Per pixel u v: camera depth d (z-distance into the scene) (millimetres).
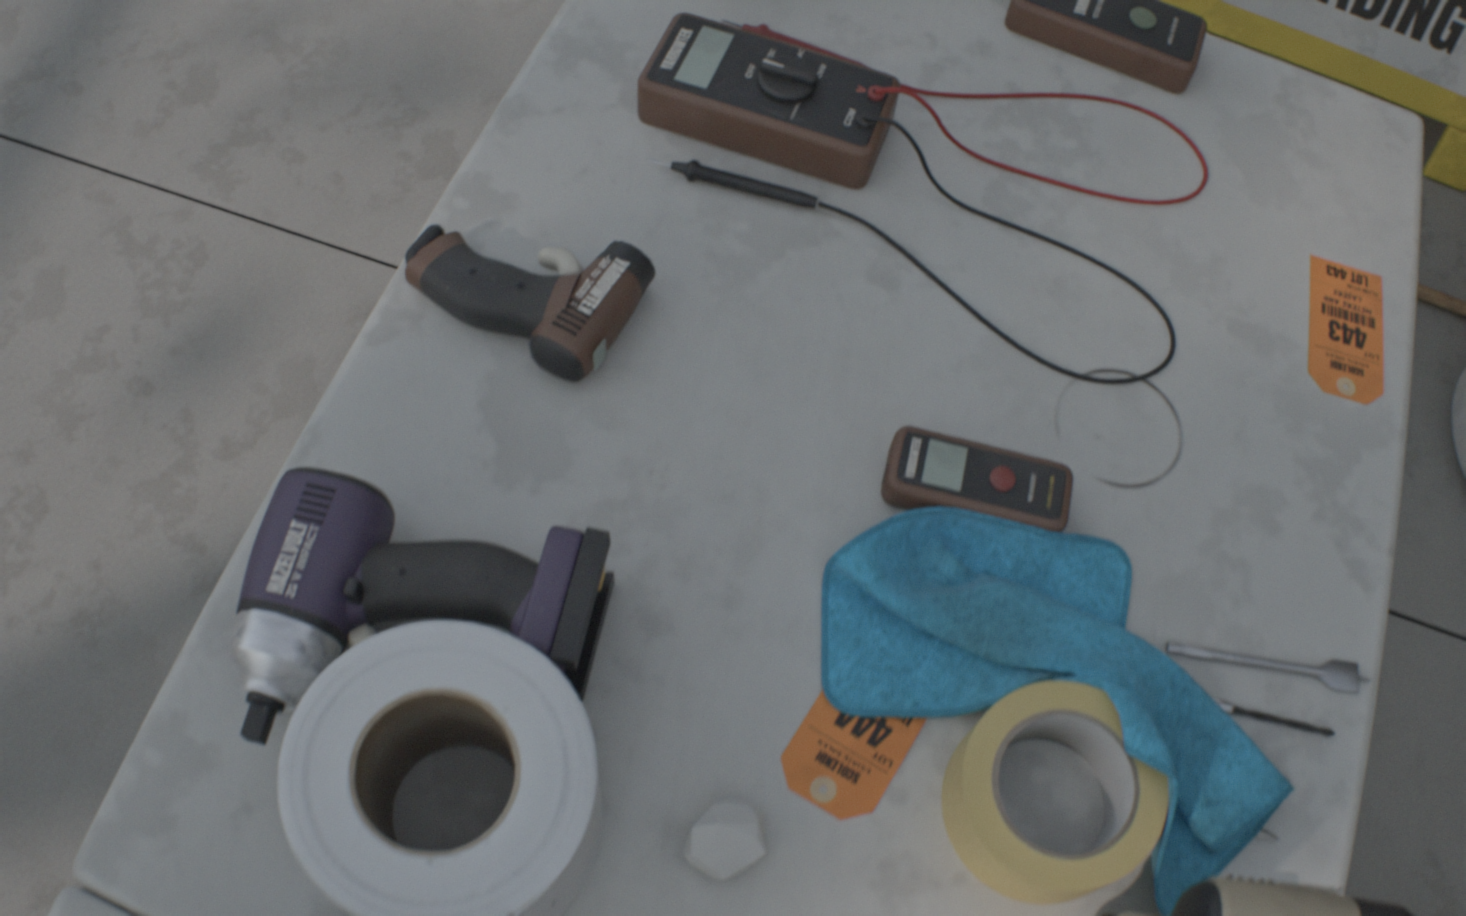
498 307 804
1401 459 837
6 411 1598
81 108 1845
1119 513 802
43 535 1522
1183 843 703
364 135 1844
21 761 1388
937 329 857
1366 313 890
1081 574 777
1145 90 976
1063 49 985
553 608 673
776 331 848
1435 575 1622
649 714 724
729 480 795
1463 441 1659
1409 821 1461
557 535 693
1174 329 871
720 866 666
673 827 695
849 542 752
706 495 790
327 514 696
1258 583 785
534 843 584
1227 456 827
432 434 797
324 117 1857
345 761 594
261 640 663
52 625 1469
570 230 875
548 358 793
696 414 815
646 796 702
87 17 1936
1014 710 686
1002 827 656
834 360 840
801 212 895
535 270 858
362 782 610
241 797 684
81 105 1848
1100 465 817
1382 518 813
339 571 688
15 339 1650
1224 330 874
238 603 686
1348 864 706
